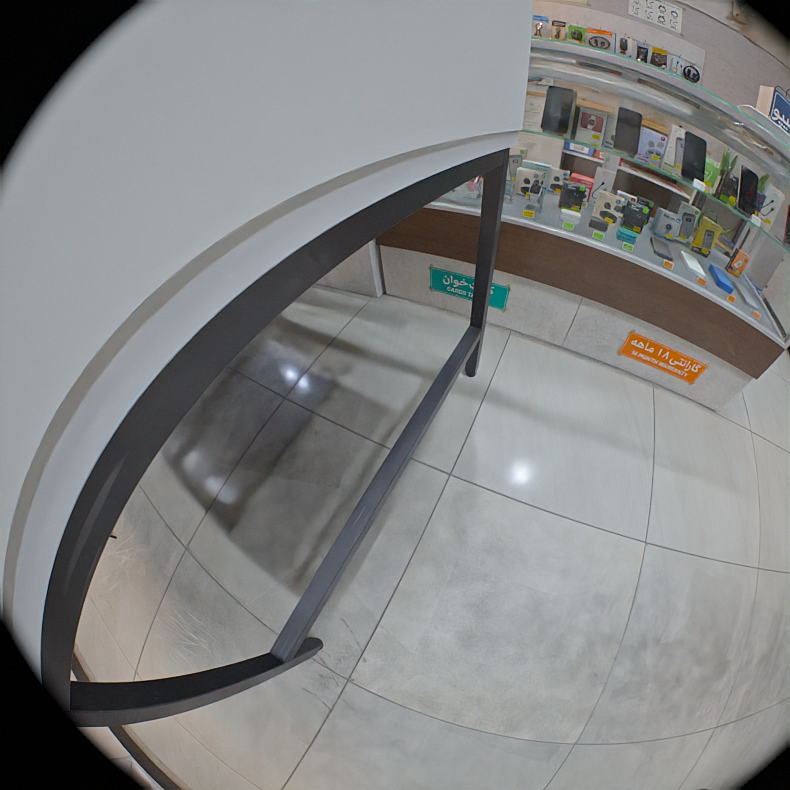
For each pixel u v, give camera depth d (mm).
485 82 205
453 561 624
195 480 700
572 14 717
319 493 714
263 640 471
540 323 985
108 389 68
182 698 101
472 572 609
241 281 118
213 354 127
